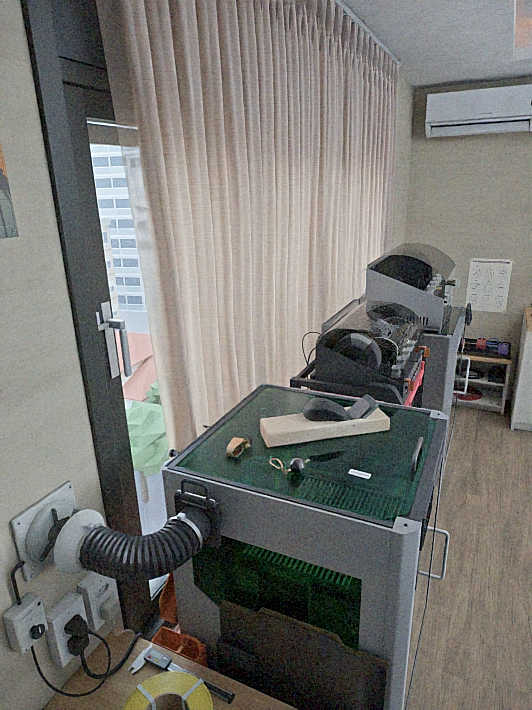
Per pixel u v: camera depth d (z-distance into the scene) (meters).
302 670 0.968
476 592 2.183
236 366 1.360
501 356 3.662
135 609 1.204
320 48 1.659
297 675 0.978
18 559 0.880
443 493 2.876
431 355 1.790
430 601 2.144
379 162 2.495
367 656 0.899
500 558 2.374
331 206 1.906
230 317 1.294
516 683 1.787
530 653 1.898
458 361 2.194
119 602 1.162
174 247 1.015
